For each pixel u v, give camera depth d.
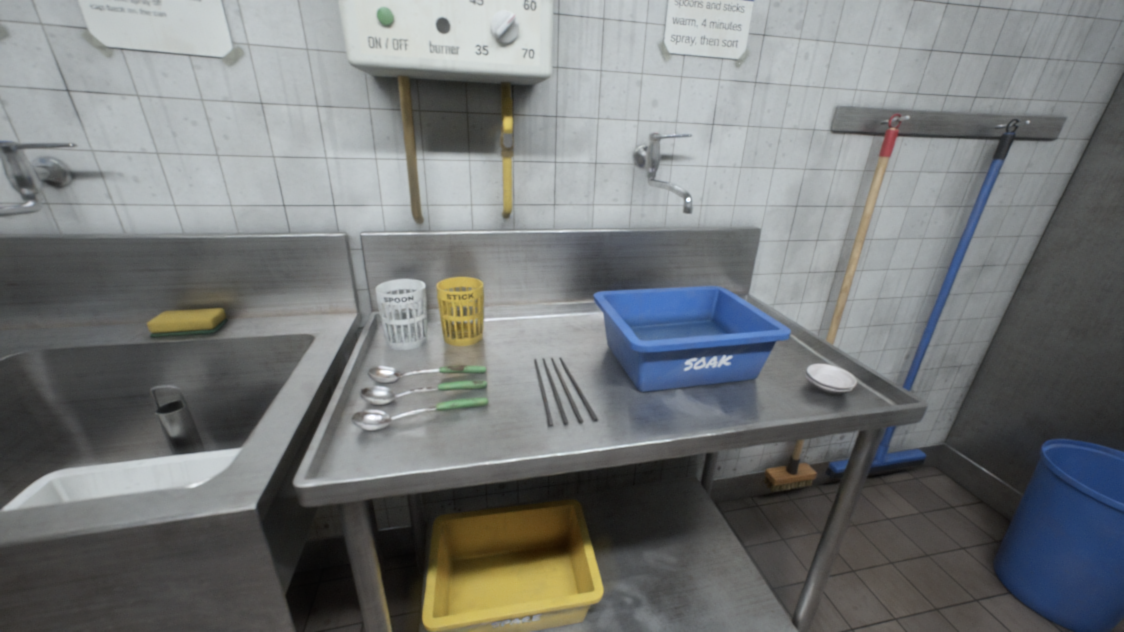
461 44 0.758
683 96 1.063
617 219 1.147
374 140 0.951
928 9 1.117
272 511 0.698
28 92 0.803
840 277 1.390
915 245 1.409
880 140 1.232
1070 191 1.447
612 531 1.296
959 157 1.315
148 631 0.563
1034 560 1.319
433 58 0.757
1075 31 1.238
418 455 0.668
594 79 1.003
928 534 1.577
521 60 0.789
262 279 0.982
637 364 0.822
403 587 1.320
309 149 0.930
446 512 1.396
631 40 0.989
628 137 1.071
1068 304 1.465
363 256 1.013
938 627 1.283
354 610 1.254
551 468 0.642
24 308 0.905
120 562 0.517
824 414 0.808
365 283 1.064
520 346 1.007
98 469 0.800
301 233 0.972
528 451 0.687
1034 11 1.186
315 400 0.747
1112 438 1.389
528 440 0.711
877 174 1.207
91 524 0.501
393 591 1.308
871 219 1.330
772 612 1.094
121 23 0.791
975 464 1.752
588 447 0.650
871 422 0.768
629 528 1.308
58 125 0.829
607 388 0.861
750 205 1.218
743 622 1.069
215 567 0.549
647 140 1.085
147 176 0.886
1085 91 1.324
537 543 1.229
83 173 0.863
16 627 0.519
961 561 1.485
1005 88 1.258
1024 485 1.609
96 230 0.903
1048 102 1.310
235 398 0.966
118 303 0.937
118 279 0.920
